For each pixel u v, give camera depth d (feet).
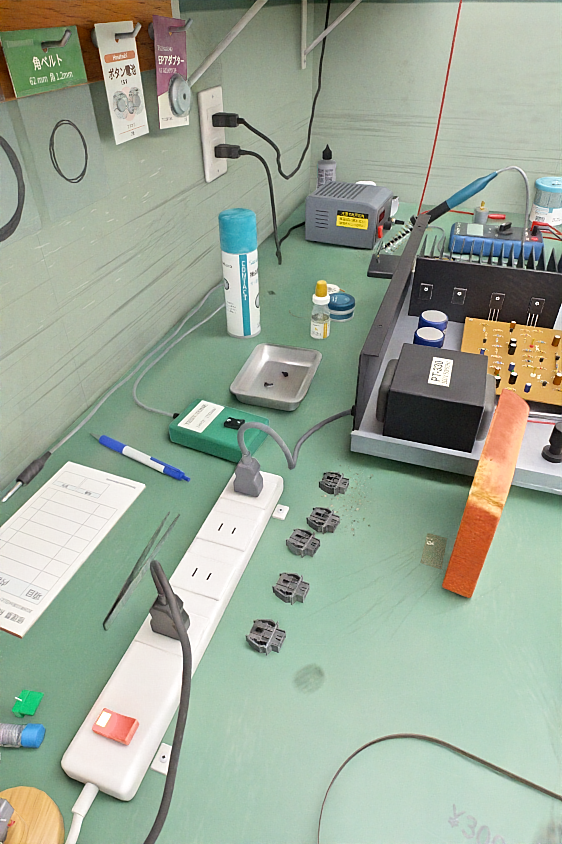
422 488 1.773
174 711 1.206
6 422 1.783
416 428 1.772
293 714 1.223
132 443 1.959
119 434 1.999
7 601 1.442
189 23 1.894
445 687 1.268
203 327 2.628
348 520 1.668
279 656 1.330
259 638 1.334
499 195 3.927
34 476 1.807
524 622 1.396
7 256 1.648
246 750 1.166
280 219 3.858
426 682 1.278
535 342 2.290
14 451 1.845
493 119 3.664
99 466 1.866
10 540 1.602
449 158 3.893
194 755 1.159
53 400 1.978
